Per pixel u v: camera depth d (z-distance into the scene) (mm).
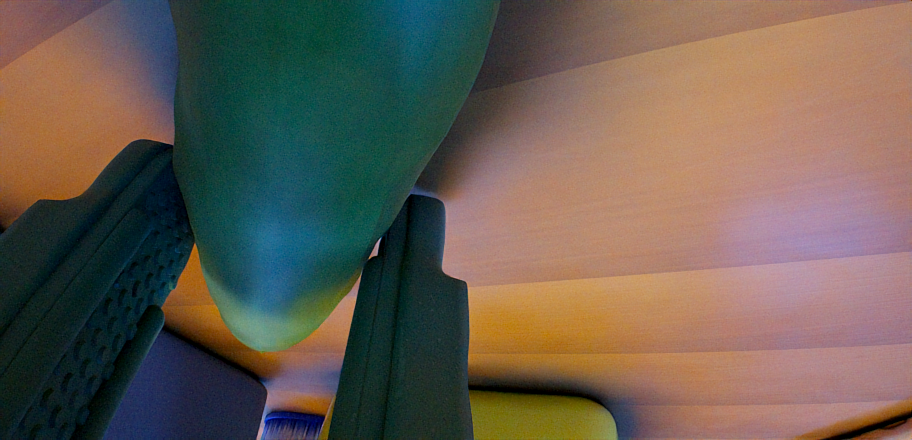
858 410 175
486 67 84
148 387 208
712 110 82
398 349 66
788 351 145
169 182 88
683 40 73
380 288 75
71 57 97
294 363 234
